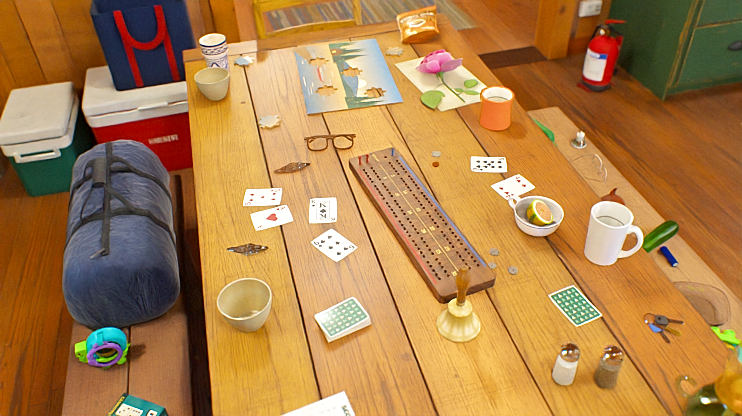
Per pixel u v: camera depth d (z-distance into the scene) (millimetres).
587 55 3203
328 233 1392
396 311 1219
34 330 2177
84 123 2922
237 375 1118
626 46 3368
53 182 2711
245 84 1909
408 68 1950
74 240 1537
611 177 2008
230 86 1903
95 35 2824
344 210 1451
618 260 1304
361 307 1206
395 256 1332
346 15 4063
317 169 1574
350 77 1913
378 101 1802
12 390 1995
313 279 1290
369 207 1456
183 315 1627
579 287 1259
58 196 2739
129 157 1775
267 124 1727
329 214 1441
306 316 1216
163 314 1632
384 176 1504
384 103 1793
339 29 2182
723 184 2666
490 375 1102
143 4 2613
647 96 3219
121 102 2568
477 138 1656
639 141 2922
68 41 2810
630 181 2700
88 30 2803
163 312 1606
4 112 2644
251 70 1976
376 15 4056
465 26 3877
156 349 1548
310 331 1188
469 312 1144
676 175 2722
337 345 1162
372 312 1219
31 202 2713
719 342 1141
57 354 2096
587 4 3362
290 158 1613
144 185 1707
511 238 1364
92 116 2580
